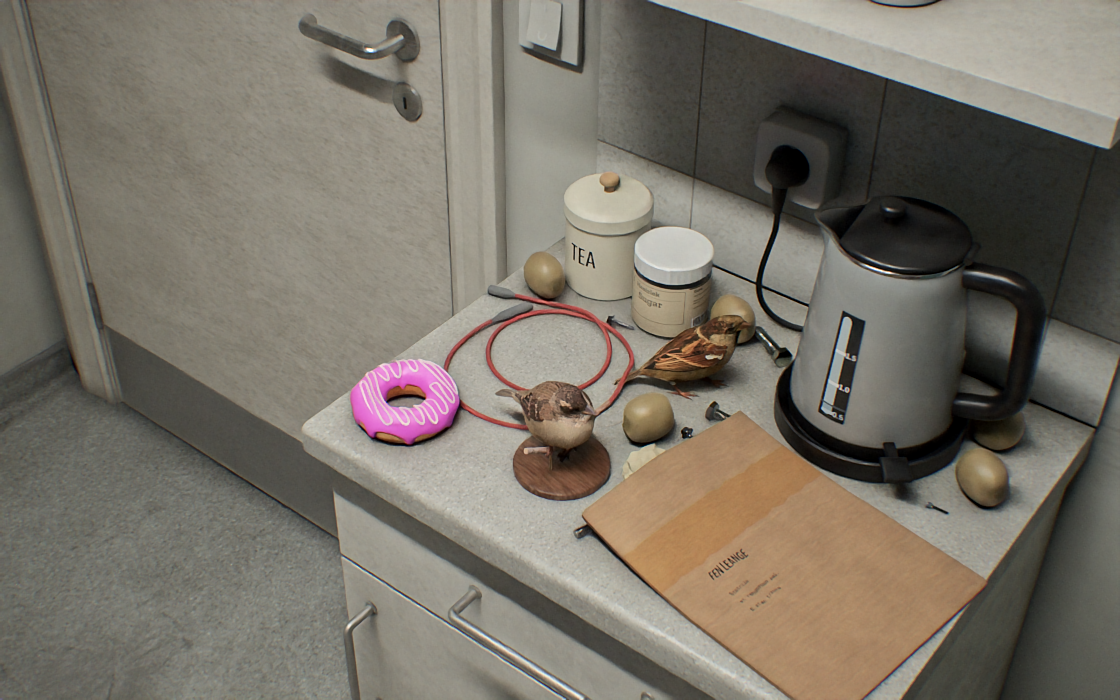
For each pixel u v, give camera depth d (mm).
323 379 2234
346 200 1962
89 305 2616
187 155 2167
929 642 1148
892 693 1108
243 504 2542
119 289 2528
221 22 1945
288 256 2125
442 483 1294
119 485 2580
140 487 2576
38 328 2724
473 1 1598
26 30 2280
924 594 1184
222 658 2266
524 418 1366
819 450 1300
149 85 2139
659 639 1156
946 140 1310
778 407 1346
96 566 2422
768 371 1423
